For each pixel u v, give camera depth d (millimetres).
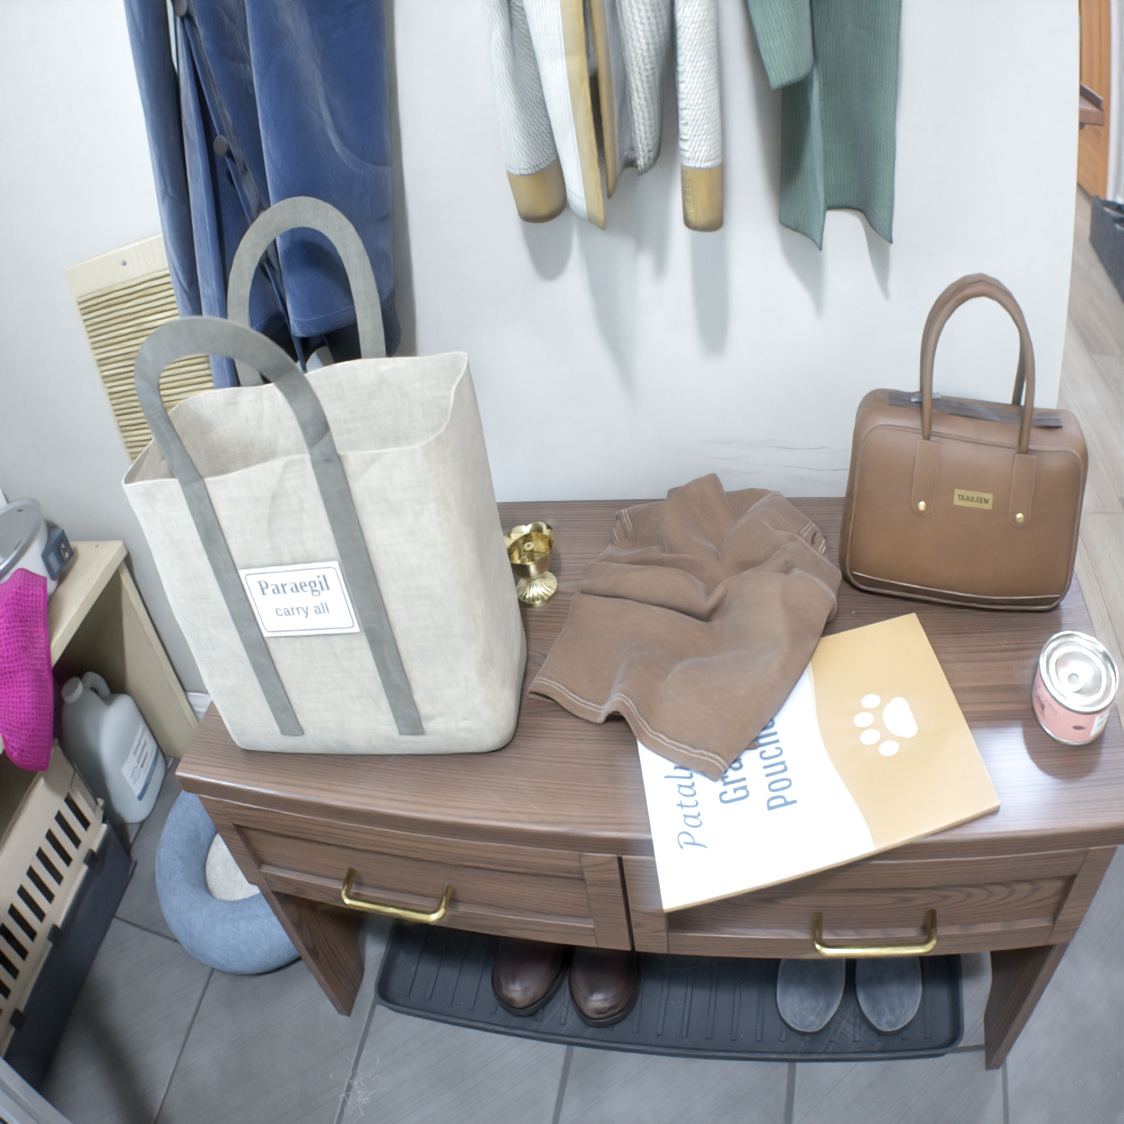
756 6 569
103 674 1428
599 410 948
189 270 789
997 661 696
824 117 708
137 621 1304
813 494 939
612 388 929
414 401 710
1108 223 2194
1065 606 719
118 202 924
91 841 1195
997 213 710
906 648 727
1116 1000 828
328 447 584
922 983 948
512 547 880
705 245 815
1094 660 621
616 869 687
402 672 698
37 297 1034
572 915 758
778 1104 894
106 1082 1018
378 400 714
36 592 1038
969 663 704
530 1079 986
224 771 786
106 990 1142
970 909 641
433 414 712
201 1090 1011
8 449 1227
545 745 745
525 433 986
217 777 781
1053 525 660
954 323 785
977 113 664
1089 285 2210
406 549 632
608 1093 954
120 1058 1050
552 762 730
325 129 707
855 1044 917
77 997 1133
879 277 784
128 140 873
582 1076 977
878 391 725
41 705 1027
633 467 978
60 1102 987
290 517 628
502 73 663
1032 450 643
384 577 649
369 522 622
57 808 1134
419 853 744
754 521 818
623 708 716
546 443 987
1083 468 631
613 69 626
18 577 1030
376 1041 1054
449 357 680
